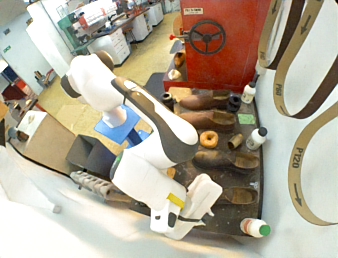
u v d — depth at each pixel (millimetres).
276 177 374
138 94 270
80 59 300
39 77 3328
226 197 383
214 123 559
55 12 1405
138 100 261
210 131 588
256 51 520
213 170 519
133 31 3223
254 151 517
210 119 556
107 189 643
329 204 121
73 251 156
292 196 172
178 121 265
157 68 2505
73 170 1353
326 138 171
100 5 2261
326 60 150
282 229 245
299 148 195
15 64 2453
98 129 988
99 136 1861
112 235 310
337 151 133
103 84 284
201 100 661
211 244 431
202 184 304
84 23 1979
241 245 426
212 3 404
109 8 2391
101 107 311
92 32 2376
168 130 248
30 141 843
